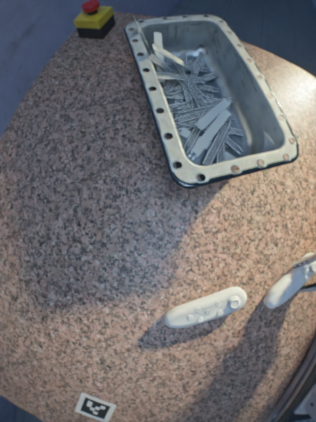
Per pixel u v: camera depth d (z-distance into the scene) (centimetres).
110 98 31.8
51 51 48.7
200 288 27.3
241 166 21.5
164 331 26.3
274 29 134.0
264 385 24.0
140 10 84.0
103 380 24.7
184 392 24.4
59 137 30.8
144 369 25.2
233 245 28.2
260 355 25.2
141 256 28.0
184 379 24.8
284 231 28.4
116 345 25.9
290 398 21.5
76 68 33.2
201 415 23.3
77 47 34.2
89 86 32.3
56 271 27.6
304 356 24.7
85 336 26.1
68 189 29.5
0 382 23.5
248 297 26.9
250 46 34.4
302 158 30.3
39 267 27.7
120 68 32.9
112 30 35.0
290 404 19.3
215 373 24.9
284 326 25.9
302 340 25.3
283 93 32.4
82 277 27.5
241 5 139.7
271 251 28.0
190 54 33.1
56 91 32.3
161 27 26.5
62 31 47.5
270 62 33.7
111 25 33.9
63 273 27.6
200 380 24.7
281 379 24.1
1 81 37.4
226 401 23.7
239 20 134.1
